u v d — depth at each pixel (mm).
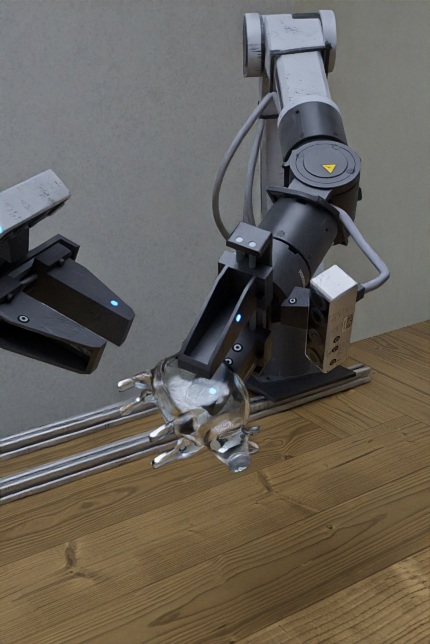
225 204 1763
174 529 797
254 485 867
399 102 1536
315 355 642
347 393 1069
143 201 1657
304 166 683
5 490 846
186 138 1672
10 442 935
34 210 572
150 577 729
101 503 845
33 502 852
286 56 806
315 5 1670
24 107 1481
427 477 868
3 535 799
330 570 729
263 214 993
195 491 860
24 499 858
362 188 1668
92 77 1534
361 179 1665
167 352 1783
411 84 1502
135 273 1690
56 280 617
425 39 1454
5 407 1613
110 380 1724
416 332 1263
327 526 792
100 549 771
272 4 1698
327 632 655
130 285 1691
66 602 702
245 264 593
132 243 1668
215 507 830
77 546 777
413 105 1509
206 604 693
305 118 728
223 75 1680
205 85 1664
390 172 1593
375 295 1703
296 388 1025
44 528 807
